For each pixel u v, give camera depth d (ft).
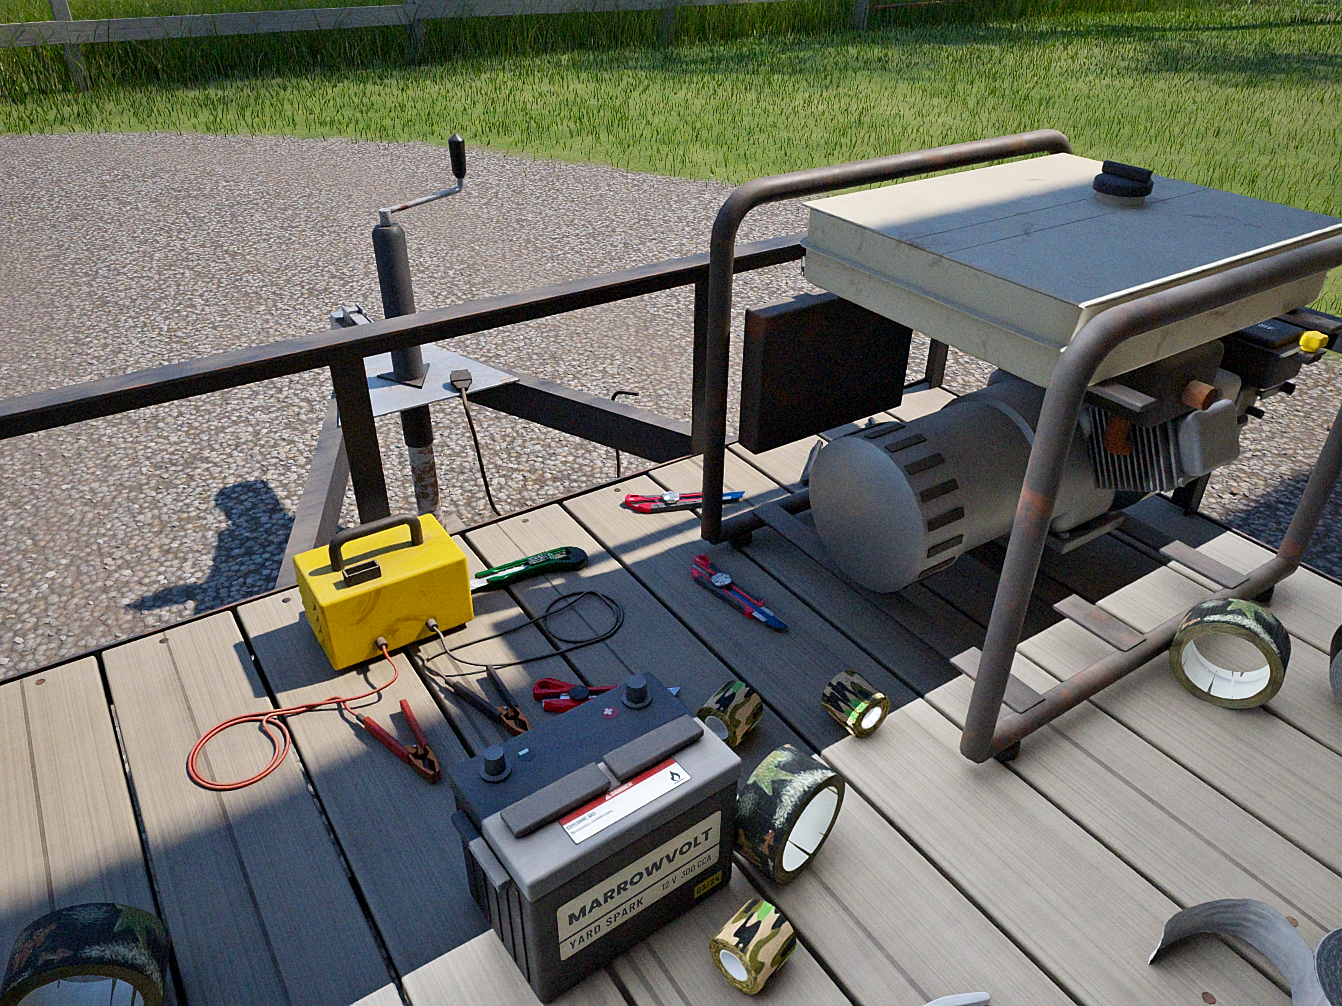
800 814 2.680
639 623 3.837
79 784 3.138
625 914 2.555
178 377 3.287
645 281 4.310
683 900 2.711
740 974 2.554
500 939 2.631
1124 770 3.212
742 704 3.243
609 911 2.500
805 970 2.614
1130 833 2.998
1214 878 2.864
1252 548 4.298
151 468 7.560
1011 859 2.916
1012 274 2.798
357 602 3.455
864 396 4.078
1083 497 3.930
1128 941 2.691
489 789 2.471
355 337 3.583
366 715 3.406
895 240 3.098
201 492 7.262
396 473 7.522
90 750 3.261
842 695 3.293
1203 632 3.378
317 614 3.472
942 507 3.350
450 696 3.487
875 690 3.292
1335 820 3.044
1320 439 8.057
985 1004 2.522
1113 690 3.531
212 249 12.037
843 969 2.616
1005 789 3.142
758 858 2.715
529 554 4.228
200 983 2.573
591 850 2.325
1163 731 3.361
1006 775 3.192
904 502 3.319
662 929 2.714
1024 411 3.663
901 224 3.206
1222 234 3.133
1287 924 2.573
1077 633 3.800
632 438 5.743
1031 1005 2.535
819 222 3.369
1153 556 4.251
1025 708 3.249
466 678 3.566
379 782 3.153
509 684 3.541
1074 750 3.285
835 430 5.207
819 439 5.120
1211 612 3.404
